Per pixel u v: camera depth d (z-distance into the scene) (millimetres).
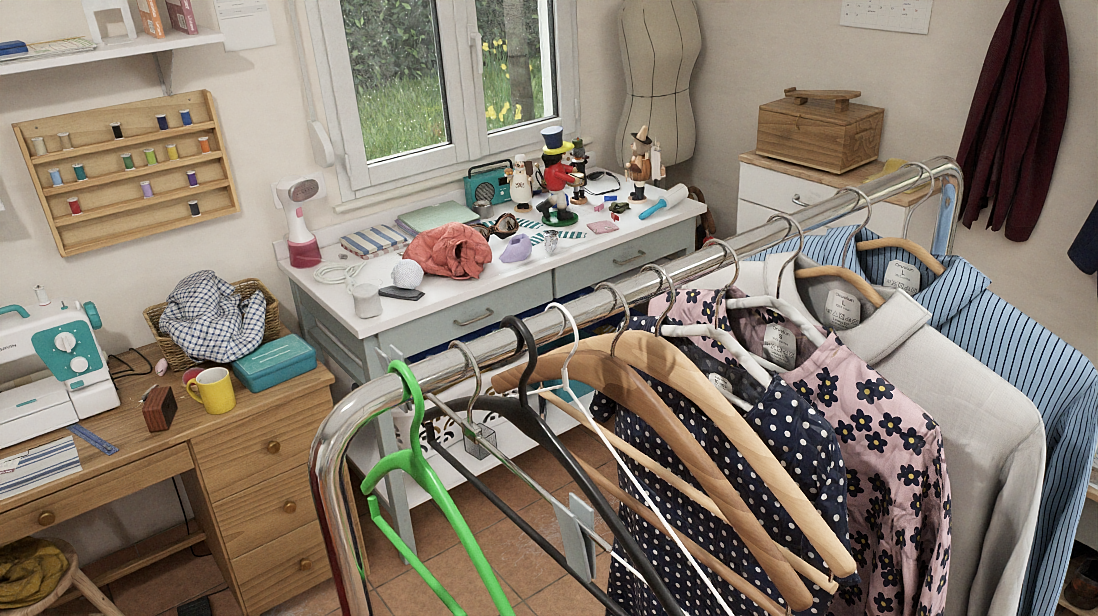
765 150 2655
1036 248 2298
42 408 1956
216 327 2120
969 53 2274
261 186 2442
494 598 563
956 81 2329
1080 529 2076
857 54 2554
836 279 913
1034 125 2130
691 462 653
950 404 817
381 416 2280
